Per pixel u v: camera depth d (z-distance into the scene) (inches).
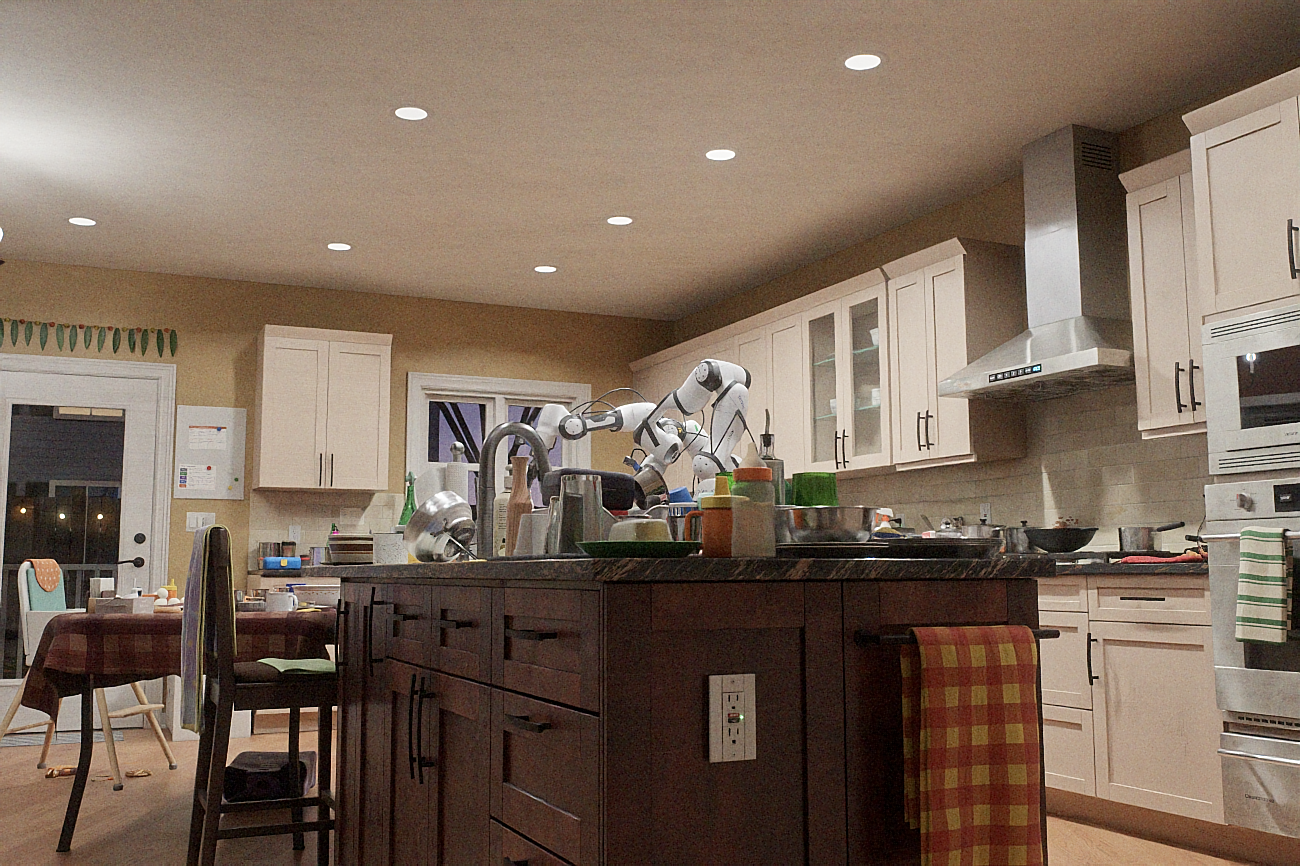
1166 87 177.67
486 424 319.94
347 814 117.86
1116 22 156.50
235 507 287.18
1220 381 147.40
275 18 154.60
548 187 223.52
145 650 152.60
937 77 174.08
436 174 215.90
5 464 267.02
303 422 283.77
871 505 253.02
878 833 67.10
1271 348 140.63
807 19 155.64
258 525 288.79
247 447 289.86
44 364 272.31
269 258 272.96
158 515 279.21
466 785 82.91
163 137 196.65
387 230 251.11
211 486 285.04
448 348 314.09
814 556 69.79
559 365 326.95
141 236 254.49
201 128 192.79
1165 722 153.59
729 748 63.49
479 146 201.79
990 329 211.24
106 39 160.25
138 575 276.49
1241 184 147.06
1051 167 195.72
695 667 63.73
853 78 174.40
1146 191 174.04
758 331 273.91
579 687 64.39
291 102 182.38
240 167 211.52
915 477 240.04
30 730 263.68
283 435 281.48
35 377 271.77
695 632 63.95
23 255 269.05
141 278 283.68
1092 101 183.04
